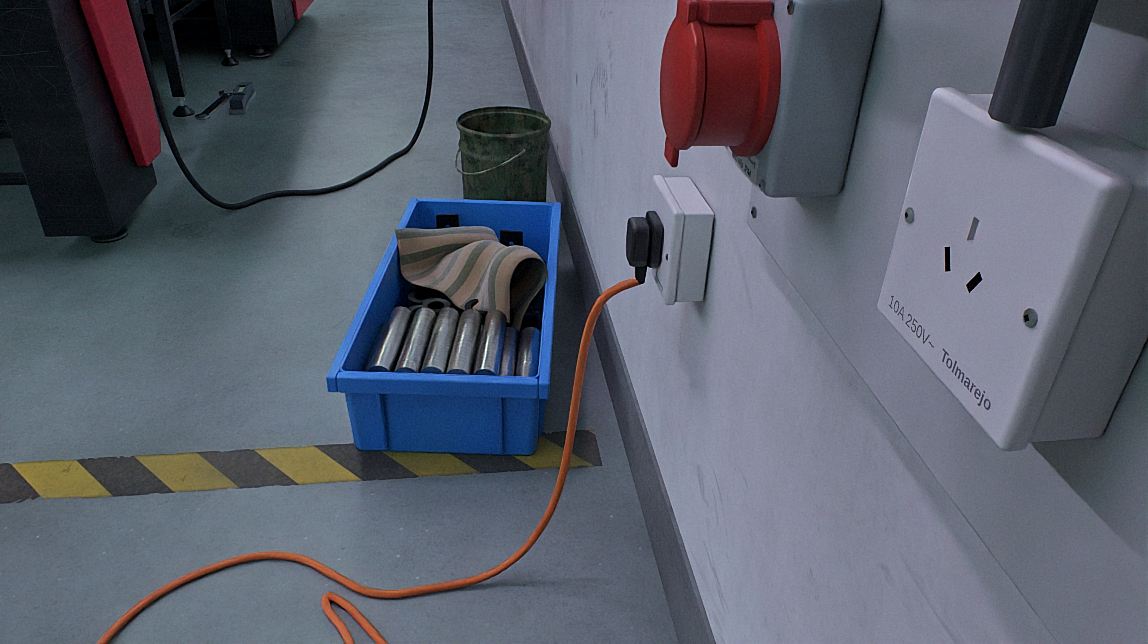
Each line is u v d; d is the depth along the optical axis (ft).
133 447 3.449
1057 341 0.720
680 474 2.648
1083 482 0.831
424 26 10.831
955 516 1.125
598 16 3.865
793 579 1.721
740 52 1.242
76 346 4.087
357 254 5.054
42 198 4.634
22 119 4.401
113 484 3.247
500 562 2.971
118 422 3.587
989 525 0.987
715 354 2.212
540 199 5.157
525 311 3.959
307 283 4.718
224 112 7.406
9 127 4.415
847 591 1.468
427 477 3.346
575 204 4.959
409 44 9.918
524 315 4.183
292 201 5.725
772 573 1.844
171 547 2.984
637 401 3.291
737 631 2.116
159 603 2.770
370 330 3.700
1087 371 0.752
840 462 1.475
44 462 3.344
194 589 2.825
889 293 0.983
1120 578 0.788
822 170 1.305
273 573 2.896
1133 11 0.746
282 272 4.823
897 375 1.188
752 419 1.936
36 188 4.601
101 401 3.712
